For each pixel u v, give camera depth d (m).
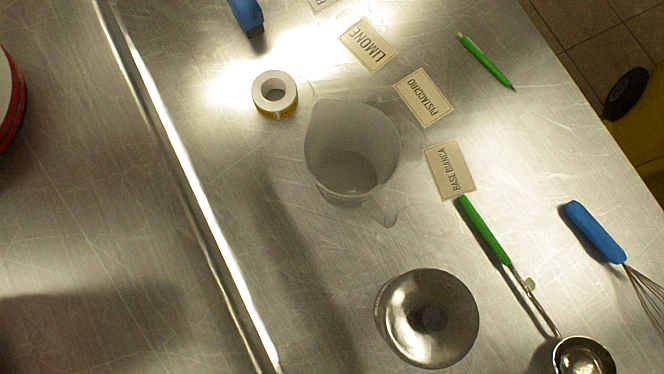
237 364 0.201
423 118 0.691
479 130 0.689
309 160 0.673
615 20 1.771
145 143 0.226
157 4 0.734
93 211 0.217
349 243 0.644
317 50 0.718
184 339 0.204
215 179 0.664
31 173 0.221
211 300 0.208
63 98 0.231
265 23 0.728
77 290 0.208
